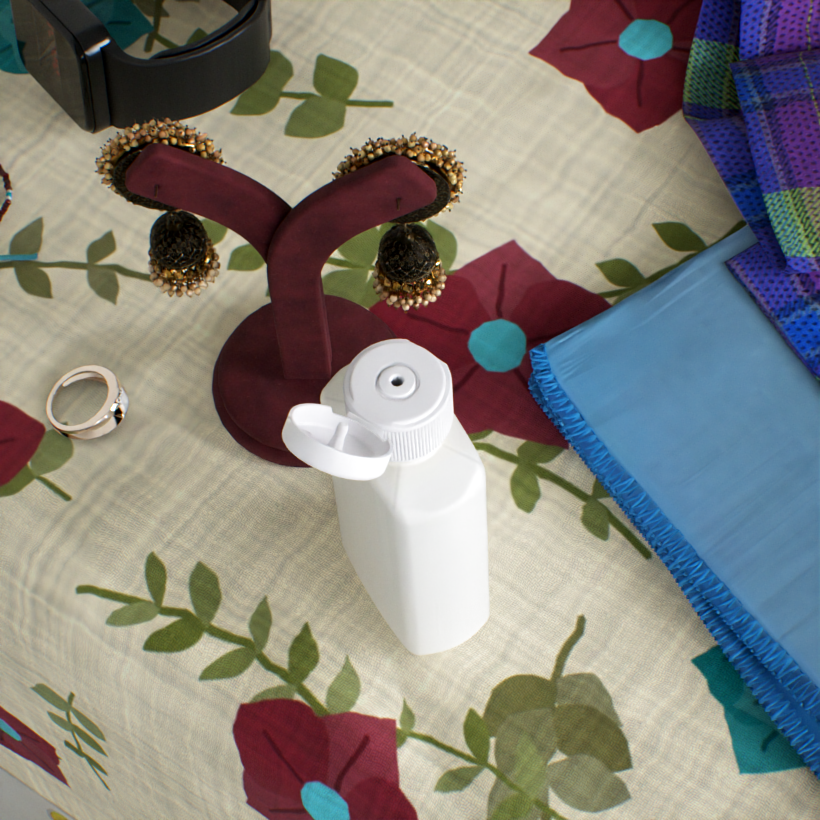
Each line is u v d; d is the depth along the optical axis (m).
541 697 0.528
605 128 0.616
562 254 0.595
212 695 0.539
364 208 0.502
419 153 0.495
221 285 0.594
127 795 0.627
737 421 0.556
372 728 0.525
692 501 0.545
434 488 0.474
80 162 0.617
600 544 0.549
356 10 0.641
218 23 0.641
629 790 0.513
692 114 0.611
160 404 0.575
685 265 0.579
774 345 0.568
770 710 0.519
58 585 0.554
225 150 0.617
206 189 0.504
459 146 0.615
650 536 0.542
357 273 0.594
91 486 0.562
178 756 0.563
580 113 0.619
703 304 0.573
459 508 0.474
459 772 0.518
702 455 0.551
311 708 0.529
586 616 0.539
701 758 0.518
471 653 0.535
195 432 0.570
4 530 0.560
